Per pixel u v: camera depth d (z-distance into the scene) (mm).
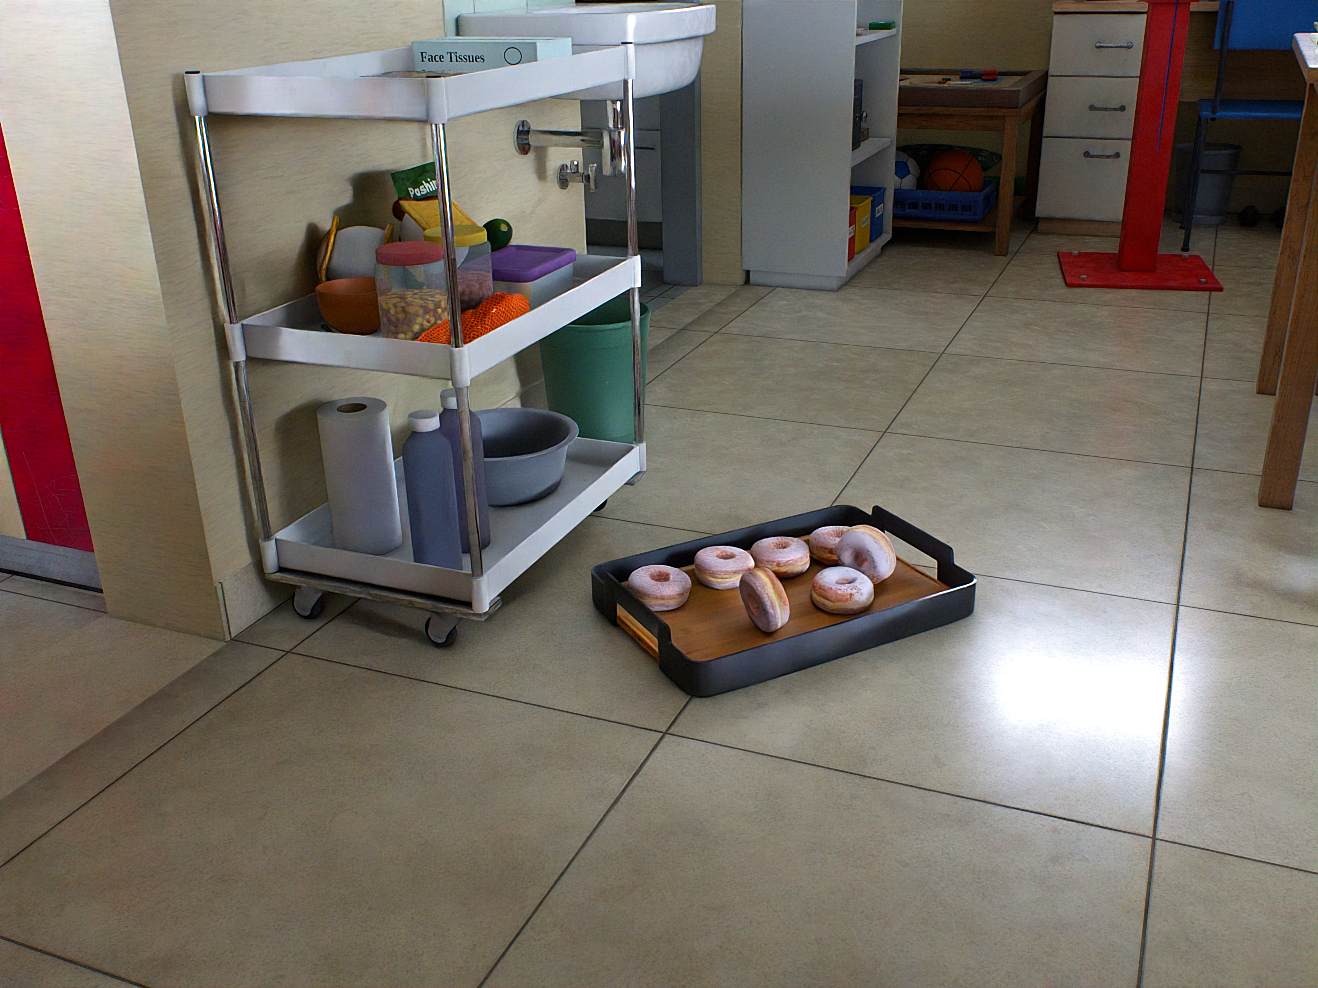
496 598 1846
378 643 1903
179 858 1457
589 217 4361
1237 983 1249
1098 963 1277
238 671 1837
